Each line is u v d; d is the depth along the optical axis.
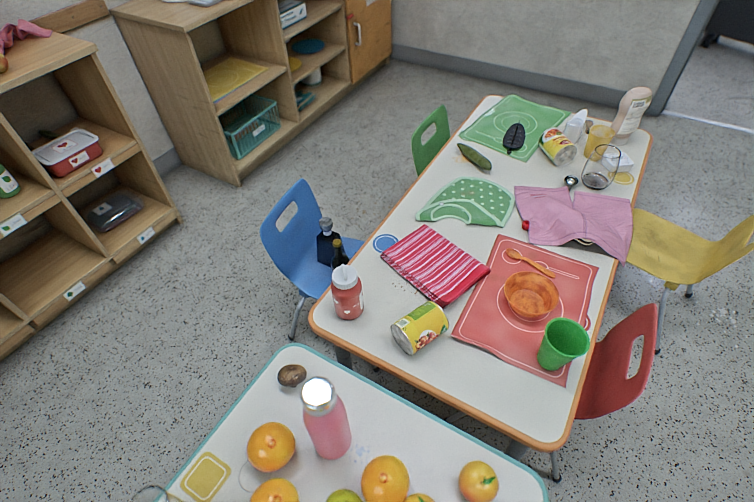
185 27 1.544
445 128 1.625
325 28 2.448
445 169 1.341
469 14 2.557
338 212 1.963
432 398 1.361
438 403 1.350
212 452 0.798
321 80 2.604
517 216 1.188
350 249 1.422
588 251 1.093
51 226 1.800
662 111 2.408
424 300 1.010
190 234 1.904
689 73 2.706
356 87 2.751
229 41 2.182
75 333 1.577
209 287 1.698
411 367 0.897
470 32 2.624
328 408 0.638
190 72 1.703
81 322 1.609
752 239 1.757
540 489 0.736
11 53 1.333
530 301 0.991
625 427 1.279
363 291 1.035
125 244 1.737
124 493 1.211
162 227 1.866
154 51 1.733
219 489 0.756
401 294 1.025
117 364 1.485
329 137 2.378
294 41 2.515
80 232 1.623
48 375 1.467
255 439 0.733
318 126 2.458
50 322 1.614
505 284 0.975
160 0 1.736
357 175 2.141
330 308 1.005
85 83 1.523
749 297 1.569
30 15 1.498
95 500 1.202
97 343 1.545
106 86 1.459
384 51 2.803
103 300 1.675
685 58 2.149
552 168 1.324
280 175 2.165
